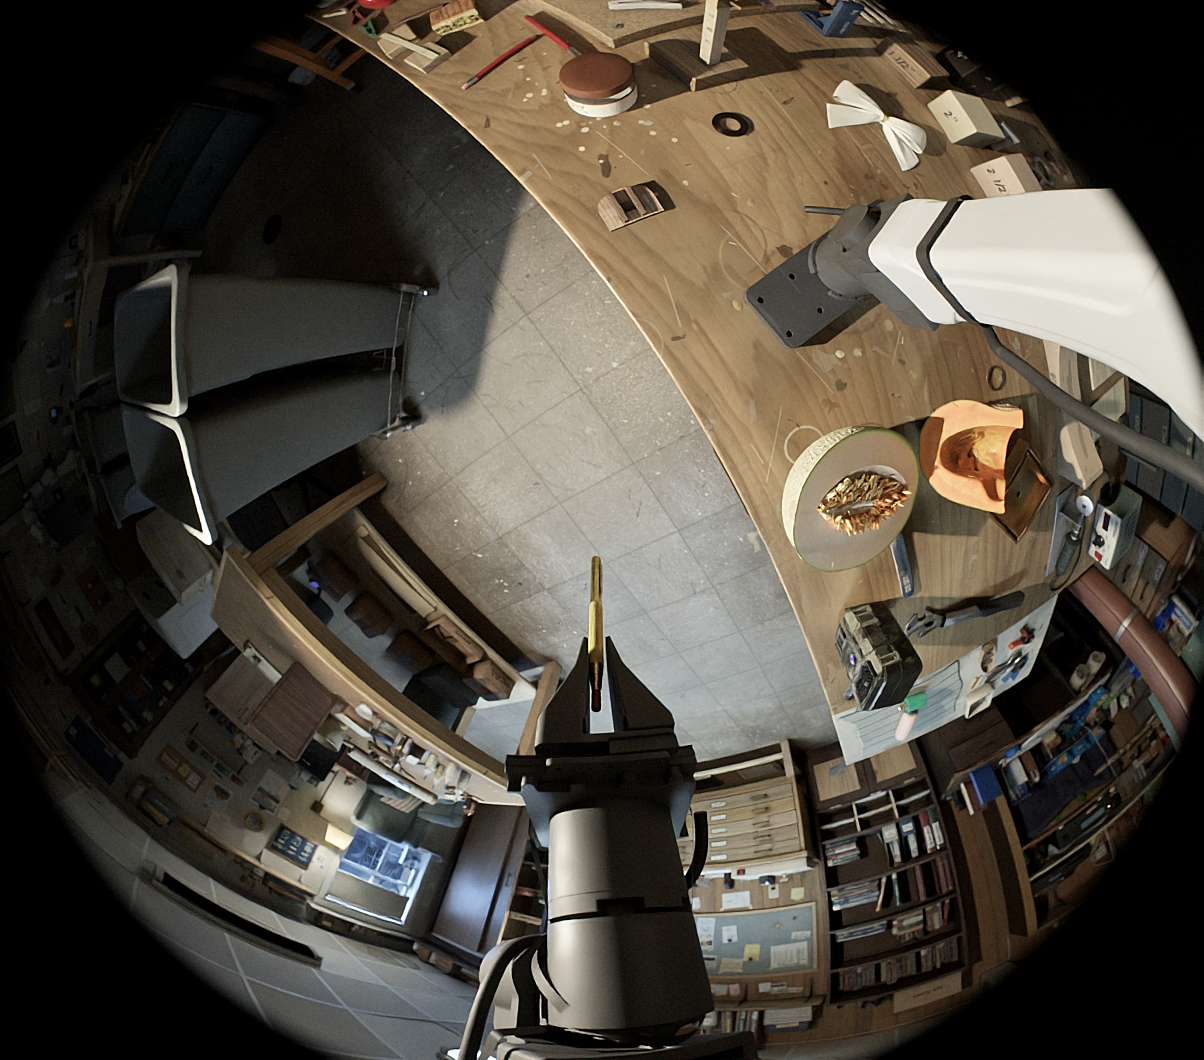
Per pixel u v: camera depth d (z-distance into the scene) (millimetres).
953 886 613
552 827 123
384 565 1316
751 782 2143
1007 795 802
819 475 257
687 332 289
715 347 292
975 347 224
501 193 762
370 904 1756
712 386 311
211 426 406
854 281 189
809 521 278
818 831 1482
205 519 425
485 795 1161
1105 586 256
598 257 262
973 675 491
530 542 1403
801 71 102
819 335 267
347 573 1377
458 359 1070
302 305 503
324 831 1998
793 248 229
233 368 408
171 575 1076
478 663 1551
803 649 1519
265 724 646
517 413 1147
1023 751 837
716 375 305
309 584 1818
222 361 374
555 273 900
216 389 517
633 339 983
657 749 131
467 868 2639
